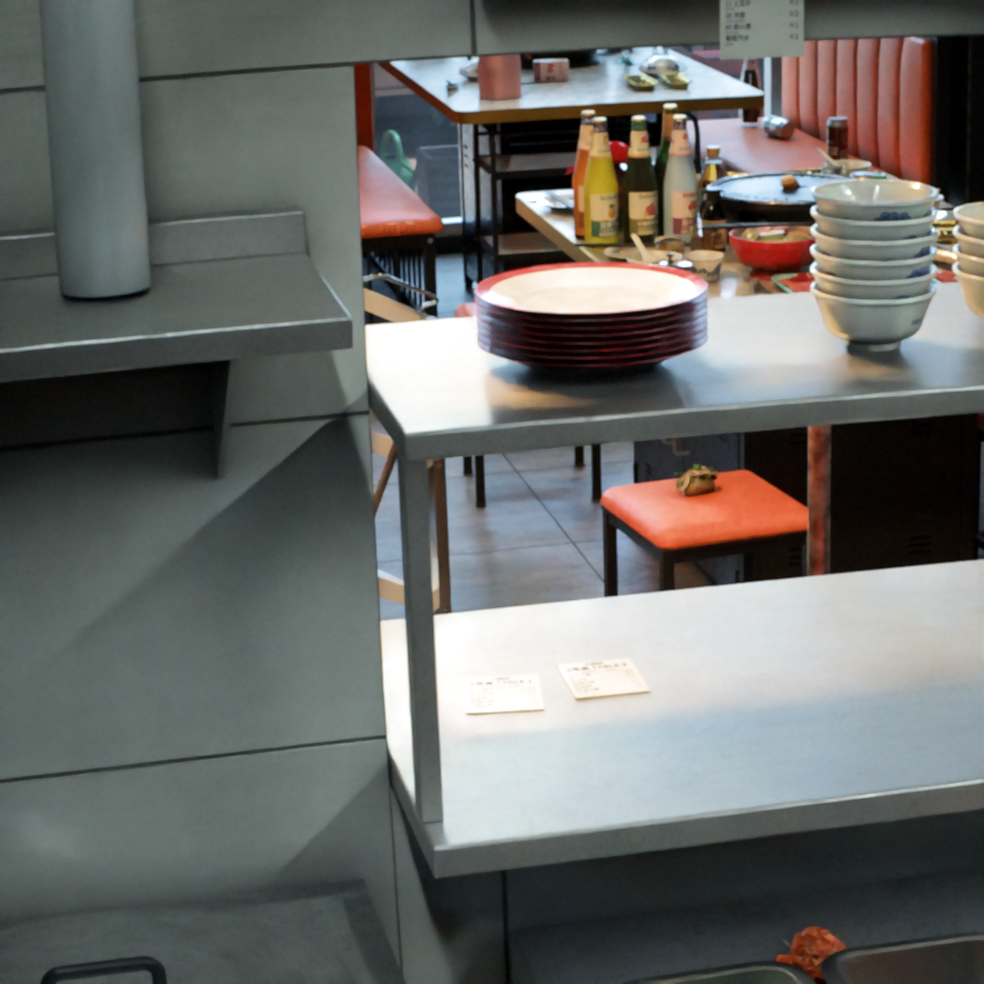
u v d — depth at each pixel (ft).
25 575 7.102
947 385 7.108
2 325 6.199
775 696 8.036
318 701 7.488
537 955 7.727
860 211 7.227
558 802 7.309
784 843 8.090
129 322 6.185
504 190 25.406
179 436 7.079
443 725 7.842
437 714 7.070
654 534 15.348
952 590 8.932
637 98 24.310
